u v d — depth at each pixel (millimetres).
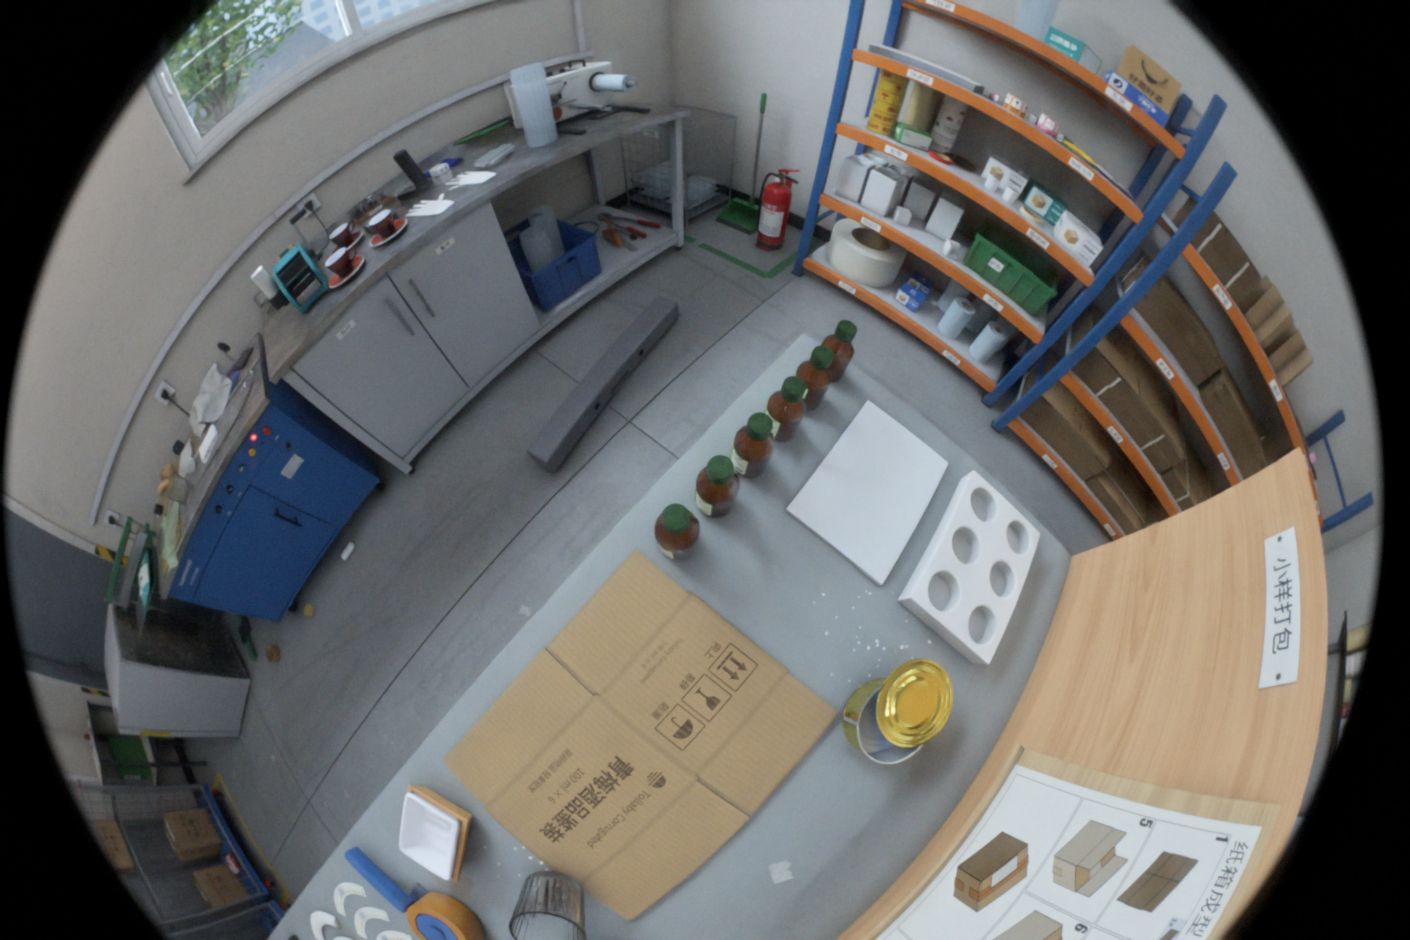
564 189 1660
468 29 585
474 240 975
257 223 559
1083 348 891
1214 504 187
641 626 451
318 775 902
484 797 363
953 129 849
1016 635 440
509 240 1655
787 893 326
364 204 906
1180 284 562
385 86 576
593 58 1070
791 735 404
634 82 939
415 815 320
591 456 1421
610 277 1631
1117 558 358
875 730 405
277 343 682
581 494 1369
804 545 493
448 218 823
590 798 373
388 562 1265
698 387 1527
